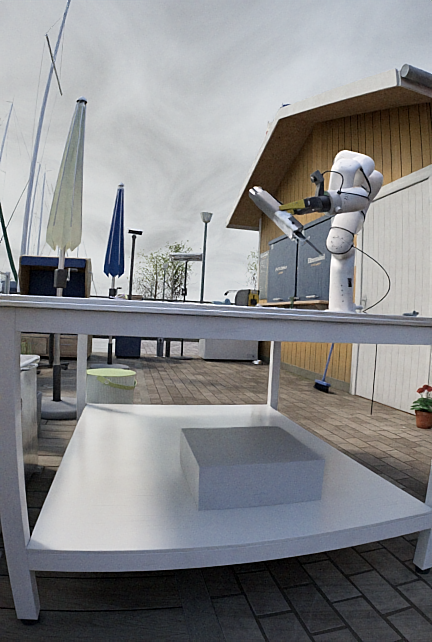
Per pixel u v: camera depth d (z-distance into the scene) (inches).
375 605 35.54
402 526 38.92
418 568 40.91
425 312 123.32
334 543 36.71
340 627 32.45
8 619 29.09
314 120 198.95
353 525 37.62
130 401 101.39
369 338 36.92
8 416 28.88
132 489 44.39
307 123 204.97
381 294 147.81
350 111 160.66
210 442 48.89
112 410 81.61
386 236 145.26
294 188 233.74
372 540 37.94
